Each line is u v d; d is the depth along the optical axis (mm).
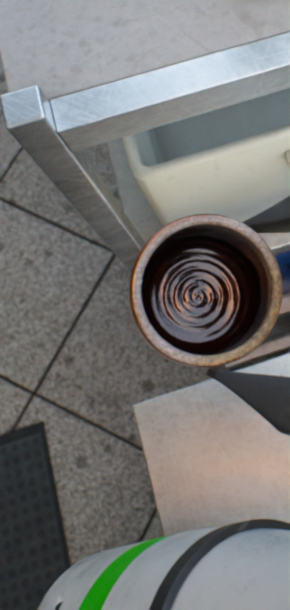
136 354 1633
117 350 1638
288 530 324
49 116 408
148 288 436
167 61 432
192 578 300
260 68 429
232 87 433
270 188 690
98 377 1615
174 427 731
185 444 724
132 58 433
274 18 443
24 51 437
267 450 721
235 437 726
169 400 741
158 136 830
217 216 394
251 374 358
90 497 1517
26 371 1622
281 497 703
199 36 439
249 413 735
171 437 727
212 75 428
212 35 439
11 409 1590
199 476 712
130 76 429
